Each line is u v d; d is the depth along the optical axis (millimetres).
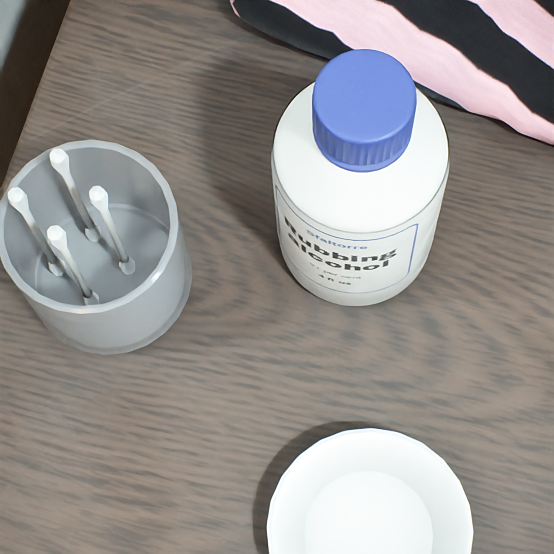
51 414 485
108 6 523
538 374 484
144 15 522
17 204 424
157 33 520
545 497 473
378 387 484
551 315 489
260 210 501
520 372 484
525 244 496
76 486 478
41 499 478
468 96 492
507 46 491
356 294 473
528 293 491
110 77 516
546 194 500
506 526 471
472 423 480
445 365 486
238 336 490
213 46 518
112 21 521
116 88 515
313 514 471
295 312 492
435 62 489
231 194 503
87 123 511
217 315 492
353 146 385
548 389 483
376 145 384
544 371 484
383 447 466
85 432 483
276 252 497
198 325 491
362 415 482
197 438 481
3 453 482
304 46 499
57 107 513
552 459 476
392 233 420
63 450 482
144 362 489
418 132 410
